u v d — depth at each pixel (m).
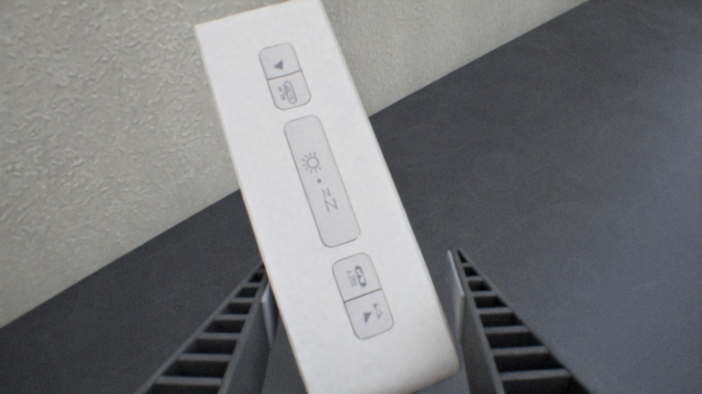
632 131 0.503
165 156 0.563
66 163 0.486
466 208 0.450
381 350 0.140
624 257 0.398
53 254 0.532
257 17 0.166
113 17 0.438
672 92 0.544
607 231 0.418
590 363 0.340
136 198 0.568
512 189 0.461
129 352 0.375
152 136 0.537
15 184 0.459
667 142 0.487
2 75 0.398
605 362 0.339
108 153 0.513
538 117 0.528
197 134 0.576
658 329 0.351
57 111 0.451
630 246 0.405
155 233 0.615
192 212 0.637
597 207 0.437
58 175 0.487
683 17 0.664
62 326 0.395
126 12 0.443
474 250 0.417
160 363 0.368
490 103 0.551
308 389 0.135
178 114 0.544
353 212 0.152
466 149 0.503
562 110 0.534
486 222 0.437
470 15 0.776
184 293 0.411
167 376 0.110
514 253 0.412
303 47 0.165
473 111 0.543
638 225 0.419
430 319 0.144
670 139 0.490
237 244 0.442
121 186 0.546
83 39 0.430
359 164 0.155
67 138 0.472
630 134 0.500
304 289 0.143
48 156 0.469
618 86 0.557
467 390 0.337
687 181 0.449
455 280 0.146
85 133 0.483
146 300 0.408
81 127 0.476
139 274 0.427
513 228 0.430
